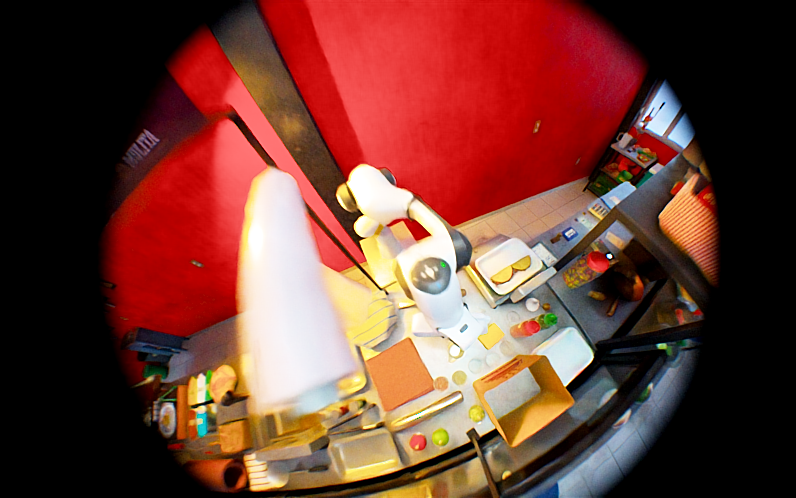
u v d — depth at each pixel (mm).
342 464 476
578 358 494
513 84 899
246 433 535
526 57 752
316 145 812
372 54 625
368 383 648
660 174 358
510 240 728
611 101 1101
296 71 576
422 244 365
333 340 97
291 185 200
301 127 712
